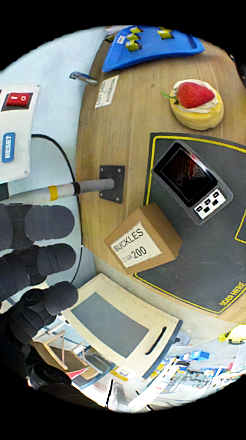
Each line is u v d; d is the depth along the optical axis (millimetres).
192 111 85
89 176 292
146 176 196
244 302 123
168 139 151
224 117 86
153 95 130
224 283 152
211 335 235
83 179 312
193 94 61
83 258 500
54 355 263
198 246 174
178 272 212
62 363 228
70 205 375
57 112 206
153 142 167
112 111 188
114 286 444
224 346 770
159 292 265
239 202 116
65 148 286
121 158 217
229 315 148
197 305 200
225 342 769
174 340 250
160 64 80
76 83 181
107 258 356
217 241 151
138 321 306
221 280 156
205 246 166
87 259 524
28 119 60
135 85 134
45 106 167
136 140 185
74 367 288
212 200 121
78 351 723
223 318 159
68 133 270
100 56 108
